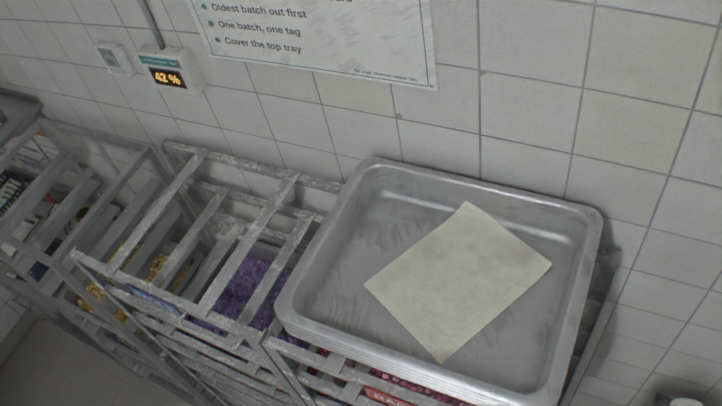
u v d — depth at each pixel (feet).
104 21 4.698
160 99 5.329
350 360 4.847
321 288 3.840
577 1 2.707
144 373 9.068
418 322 3.578
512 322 3.463
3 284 8.425
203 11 4.023
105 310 5.555
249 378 5.709
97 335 8.139
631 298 4.447
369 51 3.632
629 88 2.955
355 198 4.077
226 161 5.300
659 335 4.676
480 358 3.345
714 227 3.419
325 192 5.311
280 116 4.668
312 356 3.819
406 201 4.259
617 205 3.704
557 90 3.206
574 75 3.067
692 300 4.096
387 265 3.910
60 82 6.048
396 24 3.354
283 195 4.844
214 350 5.334
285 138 4.894
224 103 4.887
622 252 4.056
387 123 4.138
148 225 4.893
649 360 5.078
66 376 10.000
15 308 10.498
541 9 2.839
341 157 4.744
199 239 6.894
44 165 8.596
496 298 3.592
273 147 5.097
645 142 3.185
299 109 4.477
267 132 4.947
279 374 4.477
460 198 4.008
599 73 2.976
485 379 3.251
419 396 3.504
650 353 4.972
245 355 4.594
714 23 2.418
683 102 2.847
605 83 3.008
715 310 4.053
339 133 4.493
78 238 5.030
